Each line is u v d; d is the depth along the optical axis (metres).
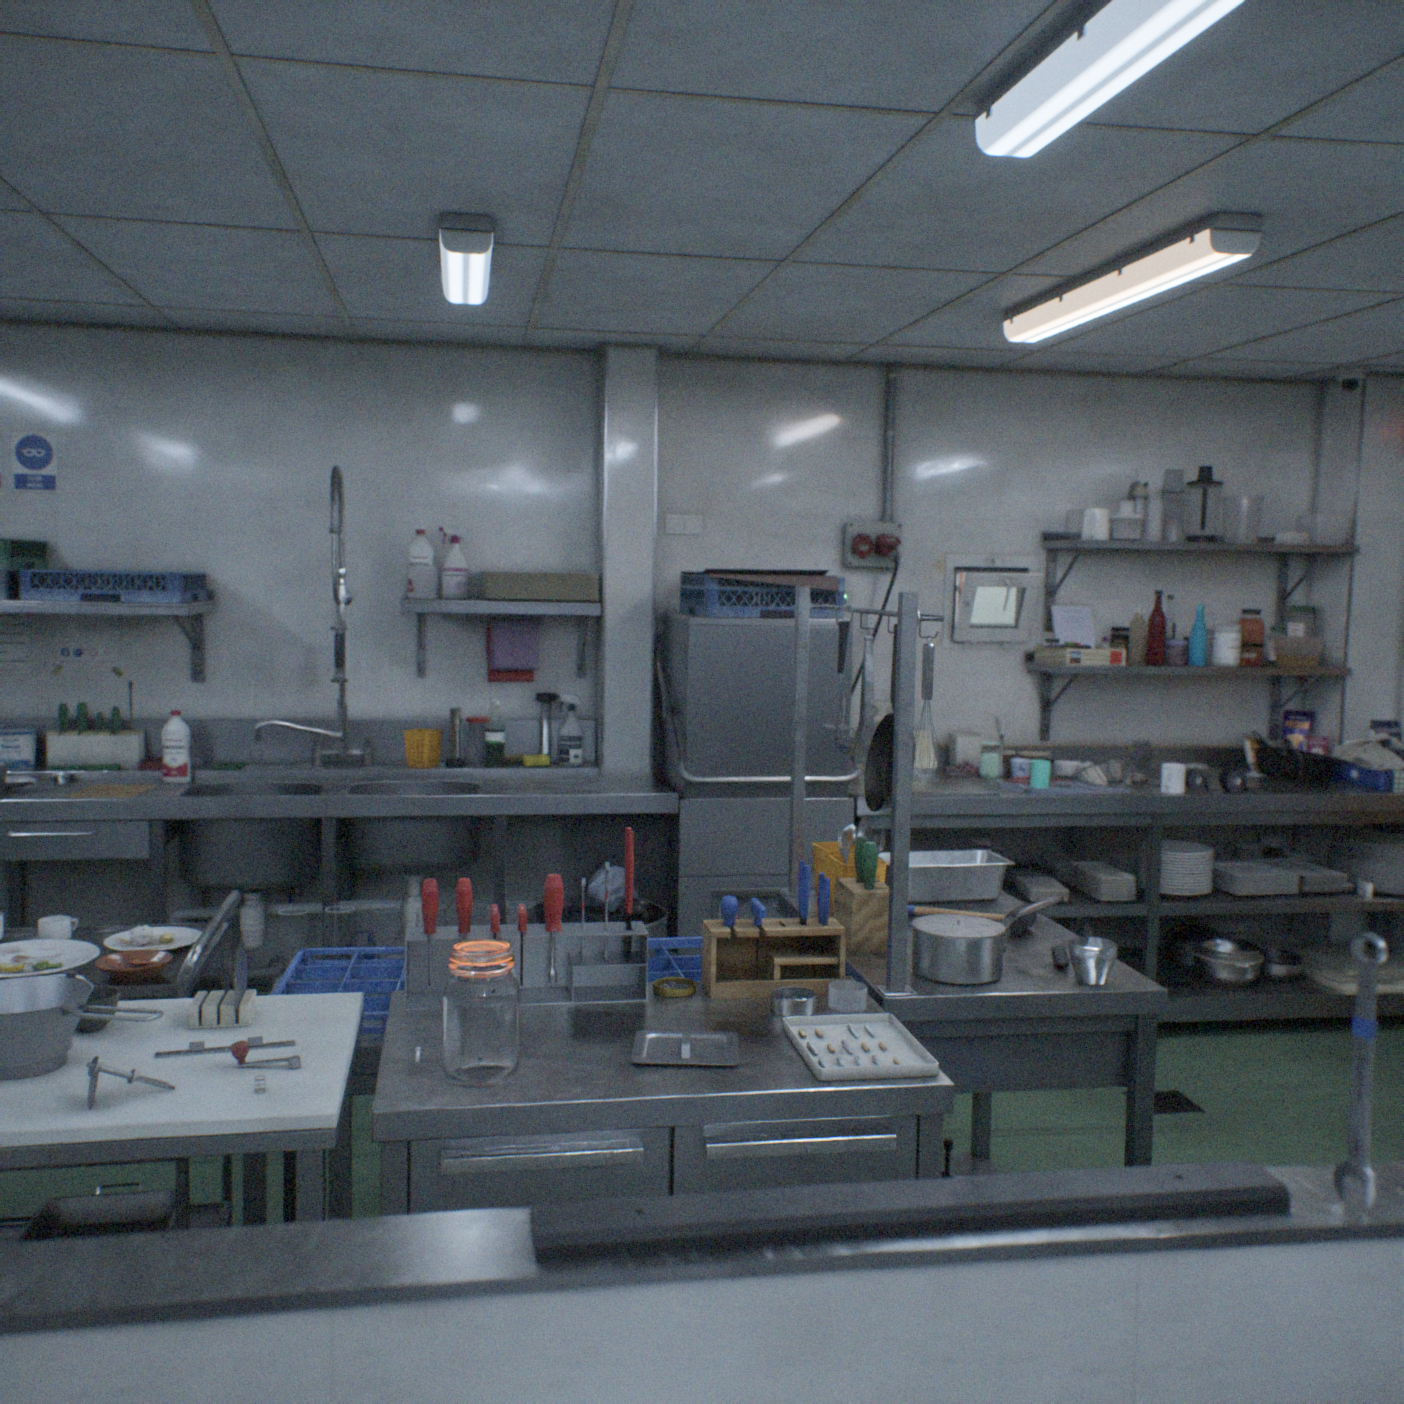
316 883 5.387
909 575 5.674
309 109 2.622
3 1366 0.954
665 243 3.609
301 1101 2.118
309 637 5.296
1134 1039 2.816
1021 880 5.341
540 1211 1.066
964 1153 3.700
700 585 4.946
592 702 5.503
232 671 5.260
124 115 2.692
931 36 2.207
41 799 4.491
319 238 3.646
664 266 3.879
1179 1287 1.101
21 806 4.480
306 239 3.643
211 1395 0.979
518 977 2.686
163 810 4.554
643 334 4.977
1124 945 5.992
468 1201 2.137
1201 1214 1.125
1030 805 5.066
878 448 5.602
